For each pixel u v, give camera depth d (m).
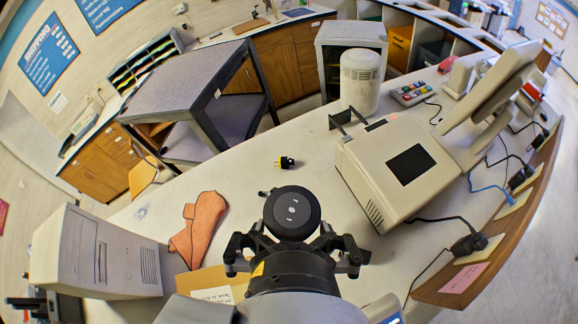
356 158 0.359
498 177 0.396
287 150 0.586
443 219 0.336
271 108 1.224
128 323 0.345
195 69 0.767
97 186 1.531
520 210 0.209
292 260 0.132
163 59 1.447
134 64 1.205
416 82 0.619
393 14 1.591
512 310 0.574
